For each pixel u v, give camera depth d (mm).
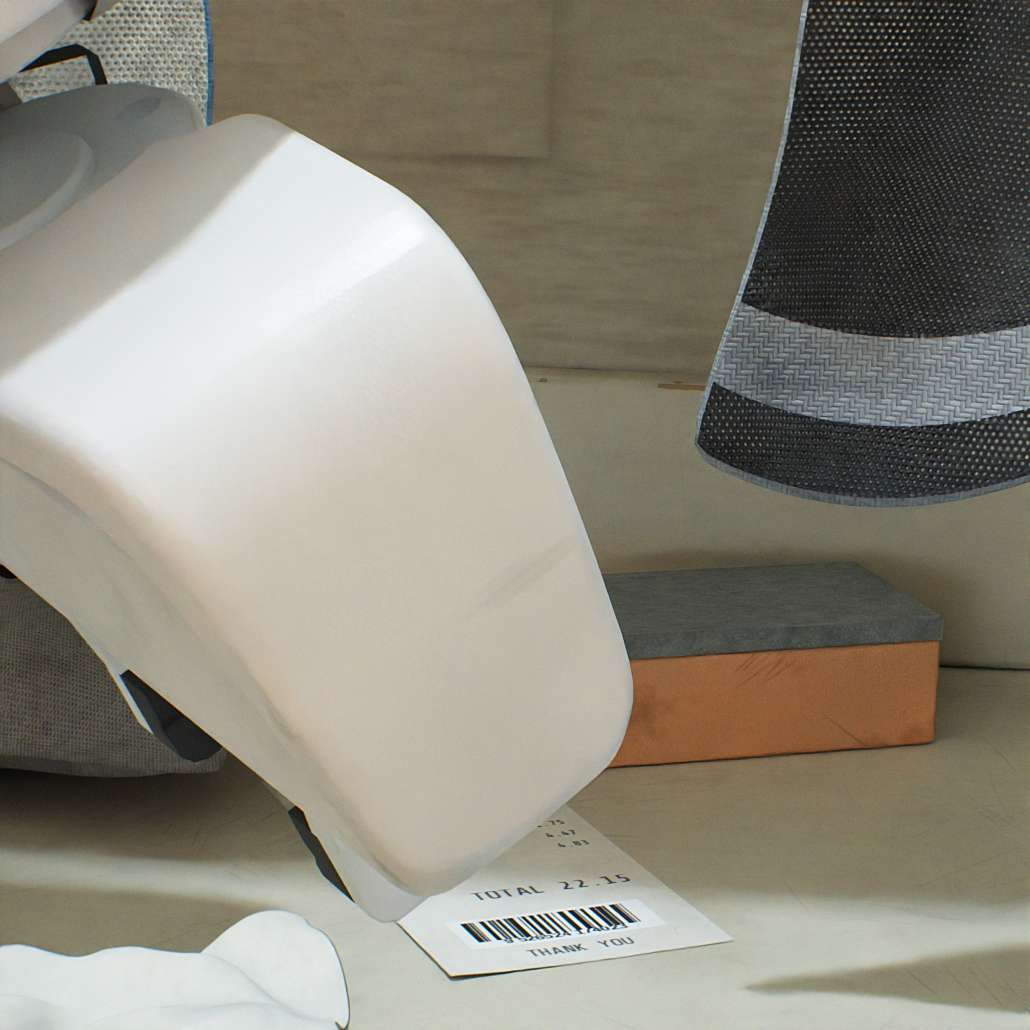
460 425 303
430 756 310
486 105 863
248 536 291
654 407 866
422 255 303
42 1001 571
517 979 618
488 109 863
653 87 861
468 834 316
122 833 697
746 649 776
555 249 874
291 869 679
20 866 669
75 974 591
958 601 880
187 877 669
